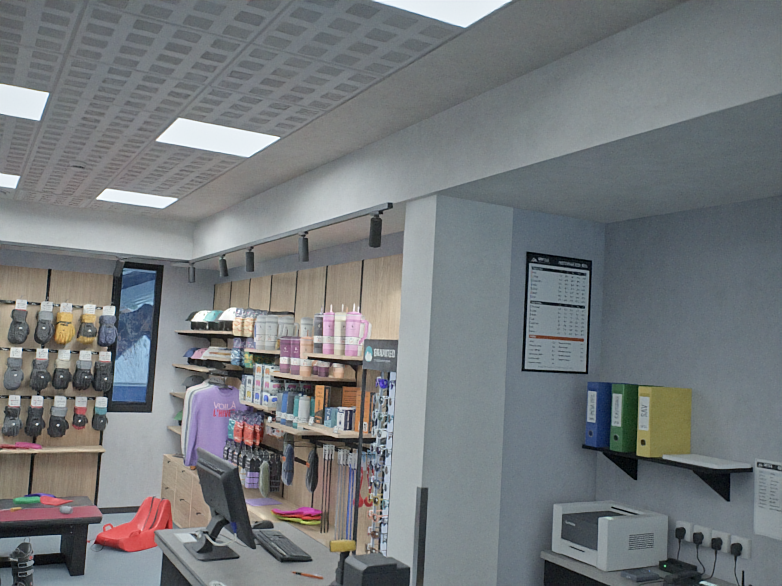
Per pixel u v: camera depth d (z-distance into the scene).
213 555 3.023
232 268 8.156
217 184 5.741
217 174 5.392
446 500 3.716
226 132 4.294
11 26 2.953
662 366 3.853
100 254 7.548
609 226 4.259
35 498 6.264
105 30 2.939
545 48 2.876
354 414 4.772
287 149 4.589
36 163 5.368
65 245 7.134
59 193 6.489
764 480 3.311
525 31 2.736
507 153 3.212
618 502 3.930
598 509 3.857
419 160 3.854
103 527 6.713
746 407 3.422
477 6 2.563
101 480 7.879
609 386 3.872
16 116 4.203
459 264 3.807
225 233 6.734
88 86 3.621
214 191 6.019
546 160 2.998
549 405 4.046
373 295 5.150
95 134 4.490
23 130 4.493
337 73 3.261
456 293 3.792
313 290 6.056
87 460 7.780
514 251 3.975
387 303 4.968
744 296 3.479
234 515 2.953
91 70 3.397
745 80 2.230
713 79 2.329
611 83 2.710
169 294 8.285
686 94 2.414
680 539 3.606
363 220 4.654
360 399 4.712
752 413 3.394
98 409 7.608
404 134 4.015
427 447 3.676
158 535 3.319
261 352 5.798
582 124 2.823
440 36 2.819
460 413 3.775
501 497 3.874
